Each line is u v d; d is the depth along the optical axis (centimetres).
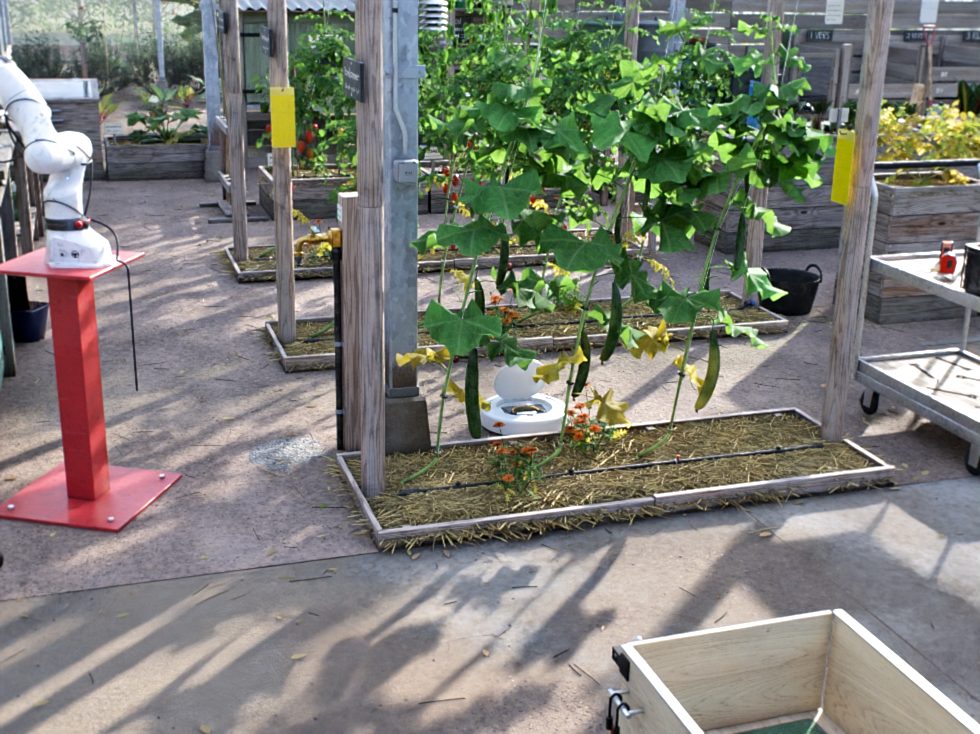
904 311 622.5
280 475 423.9
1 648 315.1
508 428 459.2
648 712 216.7
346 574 357.0
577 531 387.3
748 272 415.9
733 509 405.4
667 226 395.9
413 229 412.4
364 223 368.7
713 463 425.1
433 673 308.2
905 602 348.0
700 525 393.3
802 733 238.1
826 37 1284.9
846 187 417.4
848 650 235.6
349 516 384.8
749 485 406.9
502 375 471.9
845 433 473.7
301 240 418.9
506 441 444.6
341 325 435.1
